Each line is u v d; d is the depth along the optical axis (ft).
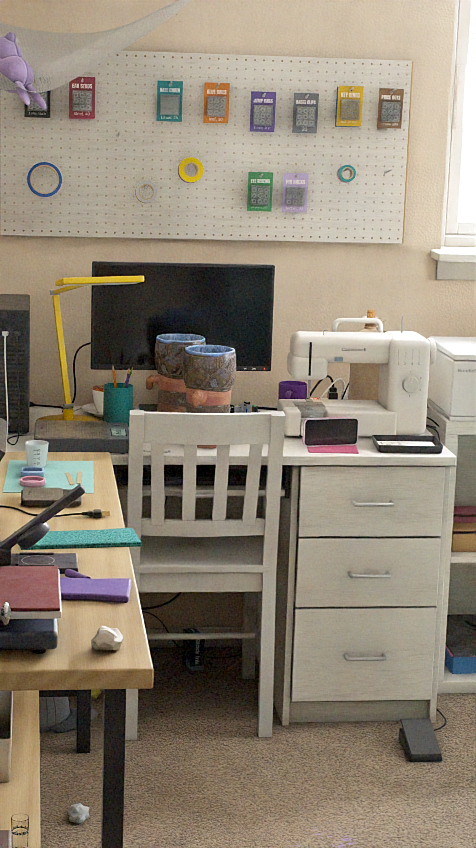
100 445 13.539
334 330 14.621
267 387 15.792
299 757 13.710
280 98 15.227
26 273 15.273
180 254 15.416
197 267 14.868
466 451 16.112
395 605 14.189
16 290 15.295
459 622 16.122
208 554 14.135
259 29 15.071
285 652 14.218
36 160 14.991
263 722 14.069
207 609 16.190
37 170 15.011
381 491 13.955
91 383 15.569
